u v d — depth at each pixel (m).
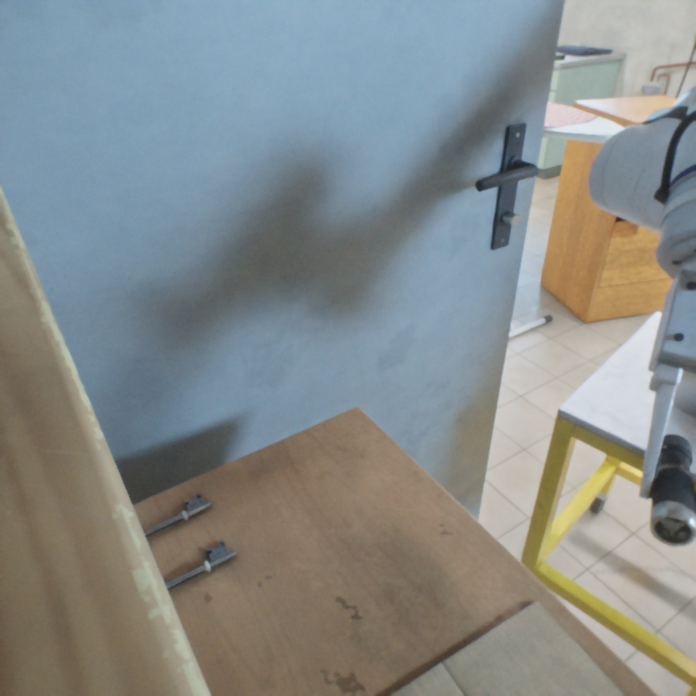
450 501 0.582
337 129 0.705
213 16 0.567
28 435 0.090
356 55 0.672
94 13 0.512
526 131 0.892
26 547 0.072
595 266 2.333
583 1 4.103
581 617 1.352
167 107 0.583
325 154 0.712
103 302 0.642
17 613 0.065
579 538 1.539
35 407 0.096
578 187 2.372
